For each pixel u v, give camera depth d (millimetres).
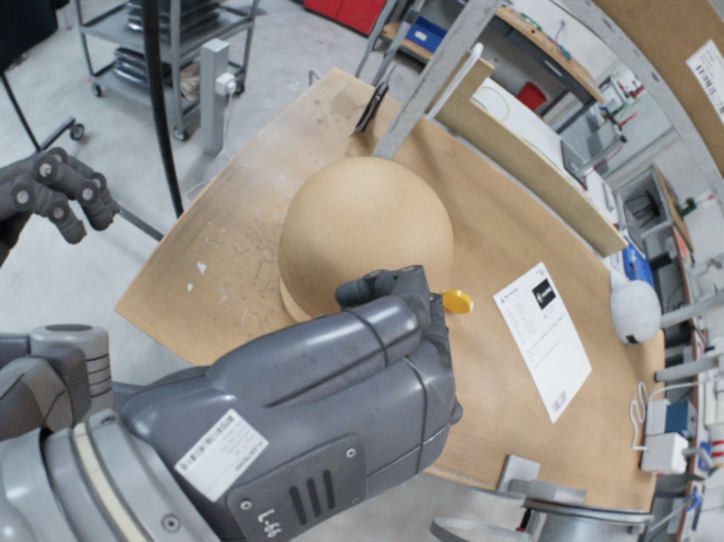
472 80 664
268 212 471
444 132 711
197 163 1367
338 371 80
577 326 648
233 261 425
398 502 1136
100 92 1232
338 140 576
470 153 717
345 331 85
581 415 560
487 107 963
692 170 2083
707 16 126
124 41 866
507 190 719
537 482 349
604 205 1088
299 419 74
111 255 1075
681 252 1740
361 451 79
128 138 1267
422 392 90
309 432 73
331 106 607
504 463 456
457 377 484
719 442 1017
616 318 714
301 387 75
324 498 75
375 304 94
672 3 148
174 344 357
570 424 539
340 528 1018
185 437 59
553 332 604
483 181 693
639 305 653
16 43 391
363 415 80
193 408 63
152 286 370
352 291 148
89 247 1042
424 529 1117
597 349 654
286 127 545
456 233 595
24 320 817
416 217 278
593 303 709
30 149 1010
